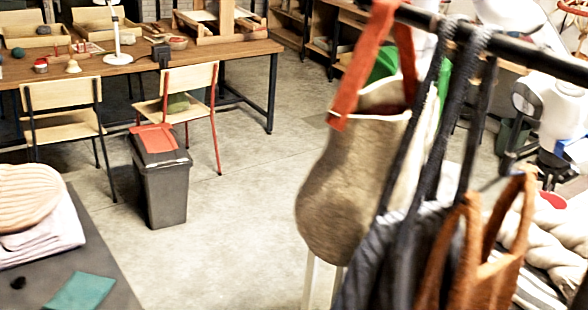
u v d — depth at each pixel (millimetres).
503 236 1148
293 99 4697
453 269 802
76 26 3486
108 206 3009
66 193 1352
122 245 2717
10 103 4093
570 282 1006
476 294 667
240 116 4270
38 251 1169
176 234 2839
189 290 2475
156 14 6001
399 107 859
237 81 4967
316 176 799
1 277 1129
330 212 782
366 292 736
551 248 1082
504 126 3924
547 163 1241
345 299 738
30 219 1141
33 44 3174
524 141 3933
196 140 3828
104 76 3059
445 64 3485
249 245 2812
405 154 671
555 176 1282
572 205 1552
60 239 1196
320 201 785
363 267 712
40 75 2805
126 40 3356
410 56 759
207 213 3036
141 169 2603
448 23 617
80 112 3080
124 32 3408
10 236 1143
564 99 1100
